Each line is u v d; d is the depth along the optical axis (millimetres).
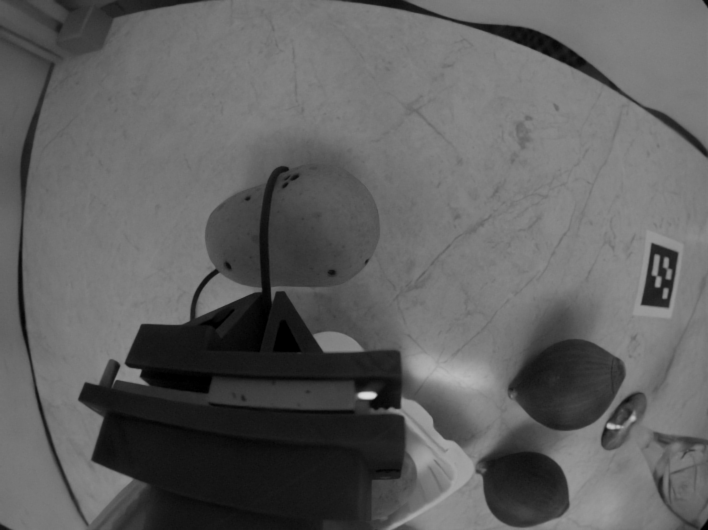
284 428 67
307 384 77
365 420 66
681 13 78
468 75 198
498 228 211
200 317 113
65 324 221
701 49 87
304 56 196
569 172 206
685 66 113
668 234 211
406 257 214
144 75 196
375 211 165
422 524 246
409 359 222
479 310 218
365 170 207
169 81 197
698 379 234
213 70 197
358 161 206
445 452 198
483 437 232
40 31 131
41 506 193
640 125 198
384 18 192
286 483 60
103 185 207
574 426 162
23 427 203
